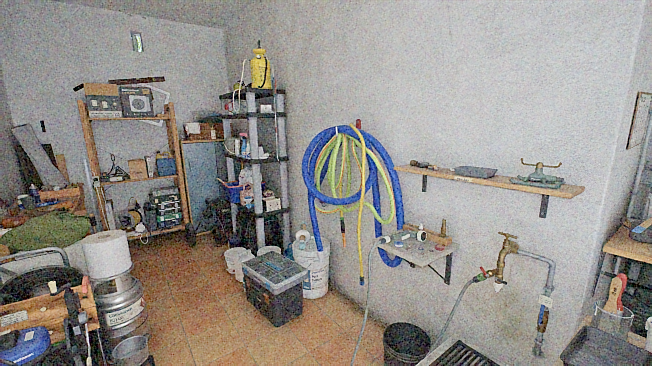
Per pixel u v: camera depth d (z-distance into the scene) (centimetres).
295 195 301.8
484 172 125.7
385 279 208.6
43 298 129.0
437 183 162.3
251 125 267.3
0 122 264.8
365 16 187.4
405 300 195.3
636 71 101.0
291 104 281.6
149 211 348.2
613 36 98.1
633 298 154.0
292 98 278.3
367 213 213.7
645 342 99.4
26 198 231.1
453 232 158.4
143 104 327.4
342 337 204.6
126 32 341.8
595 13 100.9
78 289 136.2
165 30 364.6
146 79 334.3
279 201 300.2
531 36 116.8
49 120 315.0
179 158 352.8
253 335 207.9
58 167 324.2
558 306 123.0
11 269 172.4
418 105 164.9
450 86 147.8
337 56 216.2
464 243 154.2
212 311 235.1
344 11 202.4
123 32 340.1
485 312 150.0
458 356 148.6
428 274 176.5
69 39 313.3
